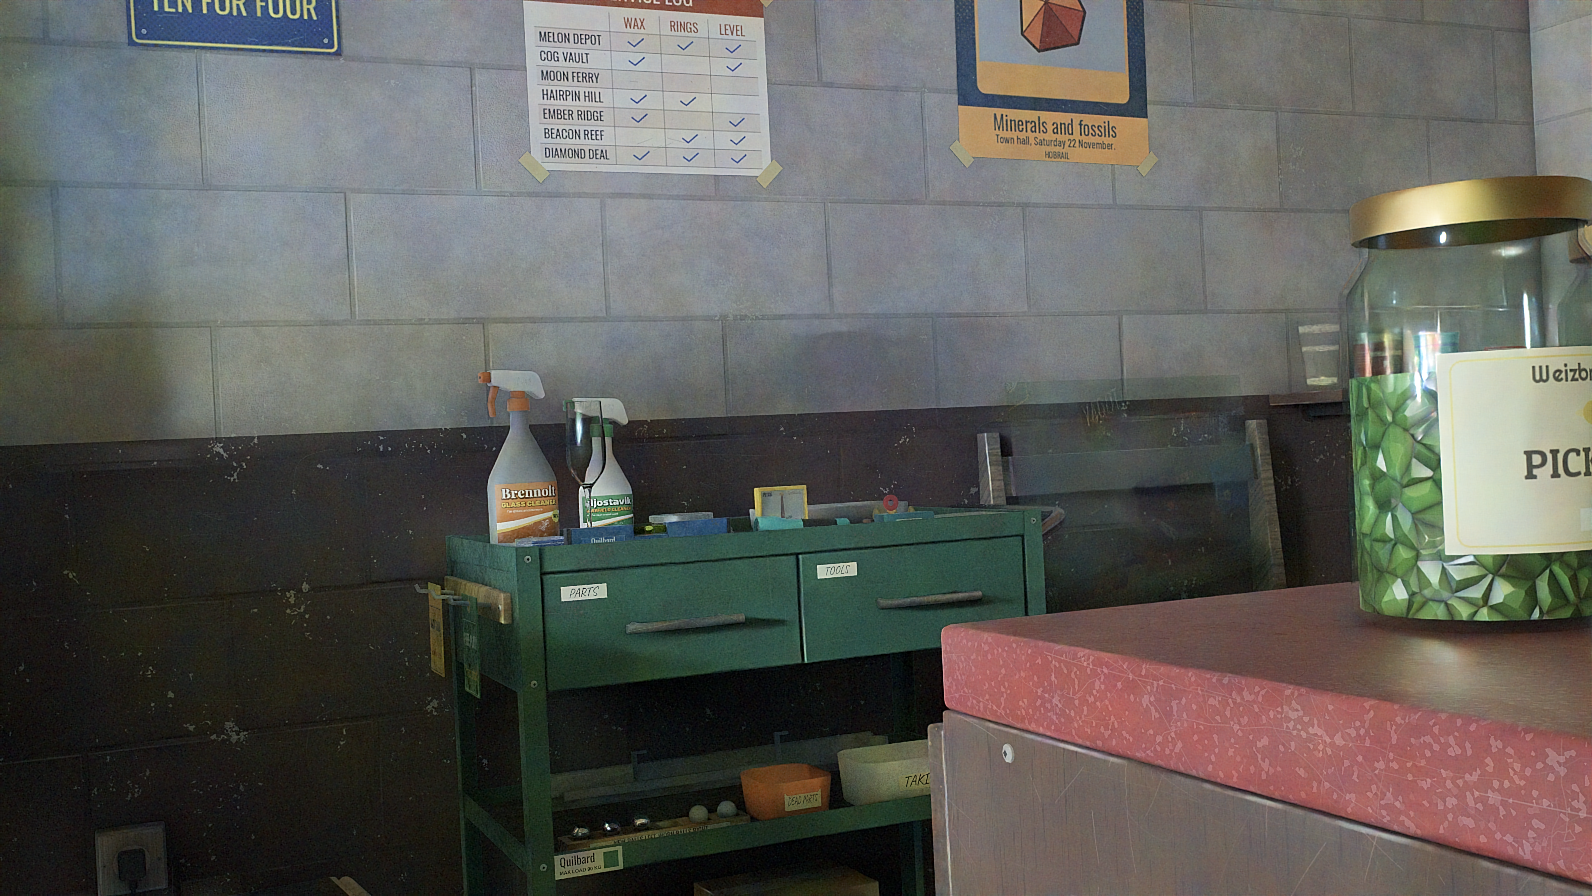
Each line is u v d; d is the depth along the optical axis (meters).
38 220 2.183
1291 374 3.100
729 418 2.606
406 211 2.392
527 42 2.473
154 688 2.235
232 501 2.282
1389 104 3.218
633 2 2.547
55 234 2.192
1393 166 3.220
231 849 2.274
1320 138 3.141
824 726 2.668
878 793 2.177
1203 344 3.012
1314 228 3.131
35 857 2.169
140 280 2.236
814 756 2.489
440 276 2.412
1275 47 3.097
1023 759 0.555
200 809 2.258
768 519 2.139
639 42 2.550
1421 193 0.513
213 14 2.280
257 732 2.291
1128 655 0.500
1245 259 3.058
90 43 2.214
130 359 2.229
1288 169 3.106
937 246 2.774
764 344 2.634
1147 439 2.954
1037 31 2.867
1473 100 3.316
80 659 2.196
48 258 2.188
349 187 2.358
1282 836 0.431
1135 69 2.955
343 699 2.342
